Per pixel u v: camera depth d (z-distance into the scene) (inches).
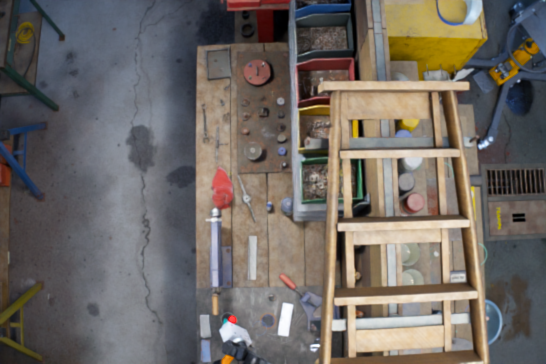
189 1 148.19
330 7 78.72
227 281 102.89
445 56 86.05
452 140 59.95
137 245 138.88
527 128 142.59
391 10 79.24
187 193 140.68
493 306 125.64
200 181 105.97
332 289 56.43
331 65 78.94
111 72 145.45
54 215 140.08
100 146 142.58
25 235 139.36
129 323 136.10
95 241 139.07
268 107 107.45
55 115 143.91
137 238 139.13
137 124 143.33
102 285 137.48
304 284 103.11
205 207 105.26
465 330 101.57
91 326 135.99
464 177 58.04
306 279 103.24
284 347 101.36
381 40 67.64
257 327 101.92
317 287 102.90
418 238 60.43
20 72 128.50
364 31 71.01
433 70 92.49
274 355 101.16
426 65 89.22
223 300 102.67
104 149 142.45
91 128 143.29
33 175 141.62
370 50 67.63
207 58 108.60
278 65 108.65
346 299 55.70
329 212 57.60
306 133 79.20
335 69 80.59
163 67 145.49
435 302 102.41
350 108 64.33
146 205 140.31
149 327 135.95
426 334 58.92
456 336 101.43
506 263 137.53
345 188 61.11
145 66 145.59
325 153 79.19
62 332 135.76
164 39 146.64
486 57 145.49
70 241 139.10
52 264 138.27
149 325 136.02
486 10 147.54
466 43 80.59
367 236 60.50
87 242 139.04
